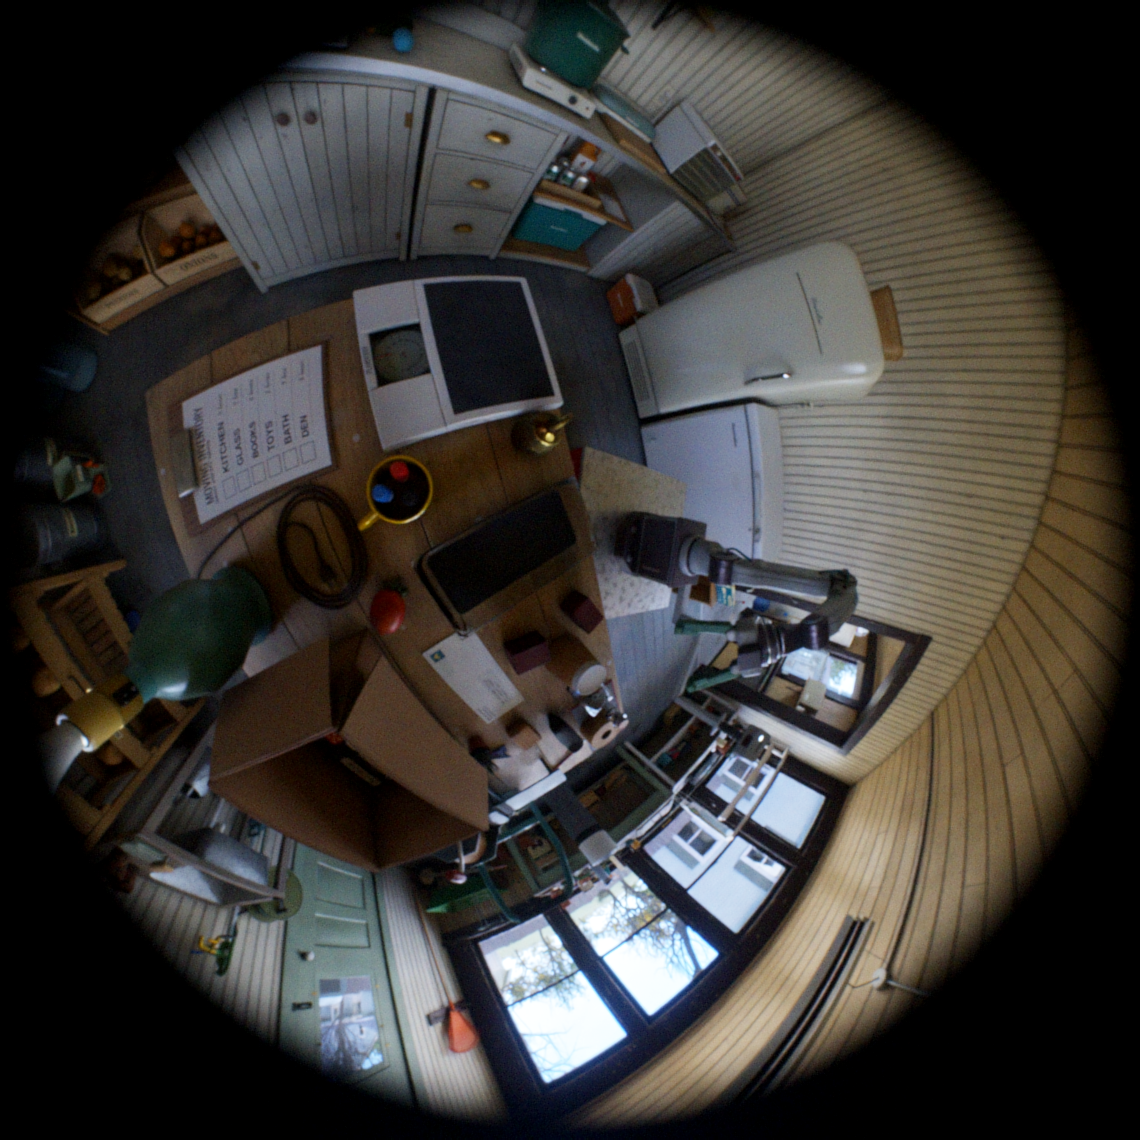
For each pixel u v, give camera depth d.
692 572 0.684
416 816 0.267
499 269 0.875
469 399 0.311
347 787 0.248
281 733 0.116
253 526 0.198
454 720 0.441
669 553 0.684
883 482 0.779
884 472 0.754
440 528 0.374
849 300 0.302
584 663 0.470
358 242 0.360
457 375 0.292
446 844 0.225
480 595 0.426
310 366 0.192
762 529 1.170
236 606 0.148
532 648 0.451
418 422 0.283
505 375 0.329
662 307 0.992
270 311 0.335
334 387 0.230
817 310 0.430
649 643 2.204
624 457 1.624
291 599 0.250
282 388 0.176
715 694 2.748
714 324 0.835
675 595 2.279
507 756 0.532
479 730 0.477
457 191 0.320
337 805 0.195
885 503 0.804
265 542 0.214
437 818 0.269
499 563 0.435
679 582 0.700
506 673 0.490
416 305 0.224
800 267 0.360
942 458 0.396
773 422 1.114
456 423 0.312
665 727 2.913
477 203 0.413
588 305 1.223
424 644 0.389
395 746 0.198
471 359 0.295
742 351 0.812
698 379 1.082
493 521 0.415
